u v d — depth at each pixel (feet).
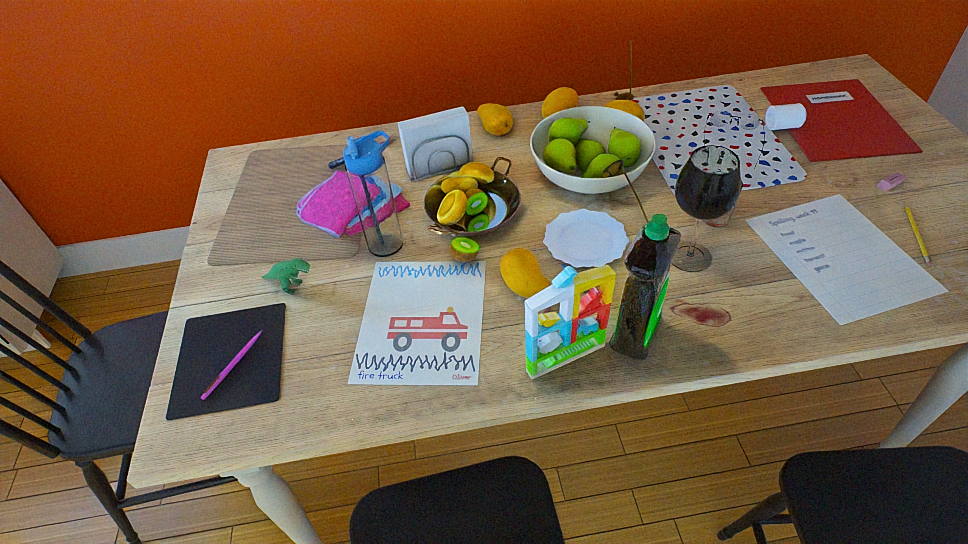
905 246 3.732
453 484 3.961
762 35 6.783
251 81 6.247
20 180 6.644
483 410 3.160
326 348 3.497
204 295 3.840
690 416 5.796
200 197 4.512
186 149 6.687
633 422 5.792
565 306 2.962
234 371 3.419
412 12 5.997
